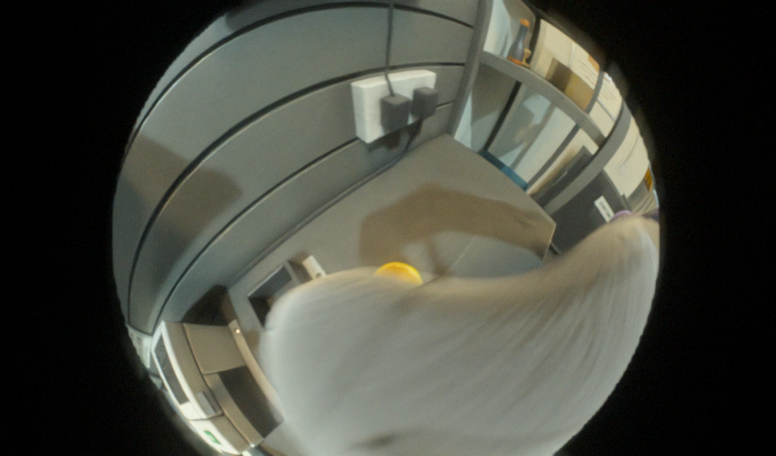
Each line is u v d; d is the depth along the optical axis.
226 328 0.198
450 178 0.349
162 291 0.112
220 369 0.127
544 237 0.295
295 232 0.285
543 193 0.955
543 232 0.300
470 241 0.288
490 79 0.372
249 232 0.219
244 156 0.144
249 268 0.252
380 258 0.273
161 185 0.072
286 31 0.068
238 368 0.161
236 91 0.087
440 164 0.367
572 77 0.151
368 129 0.212
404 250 0.279
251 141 0.138
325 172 0.255
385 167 0.358
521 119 0.858
